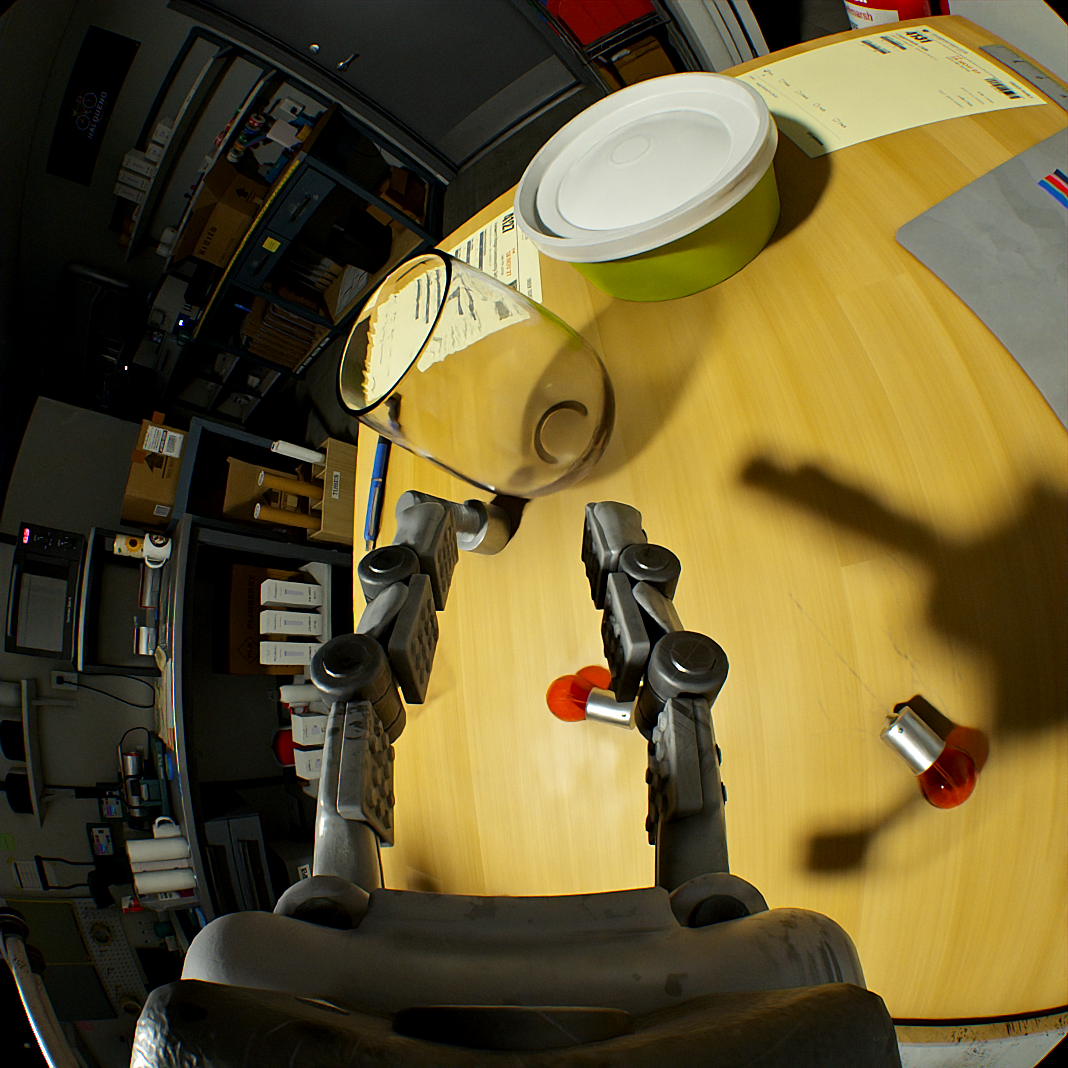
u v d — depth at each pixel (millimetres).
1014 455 100
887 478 135
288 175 1347
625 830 173
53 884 644
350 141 1585
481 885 215
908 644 121
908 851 97
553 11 839
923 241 123
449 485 291
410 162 1912
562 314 256
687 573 183
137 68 771
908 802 105
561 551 226
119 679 1266
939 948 69
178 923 853
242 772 1588
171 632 1044
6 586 918
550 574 227
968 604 108
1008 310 98
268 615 1401
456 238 362
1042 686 80
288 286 2468
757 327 178
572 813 192
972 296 109
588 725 197
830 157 154
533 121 1780
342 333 2454
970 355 113
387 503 335
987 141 87
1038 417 92
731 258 176
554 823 196
